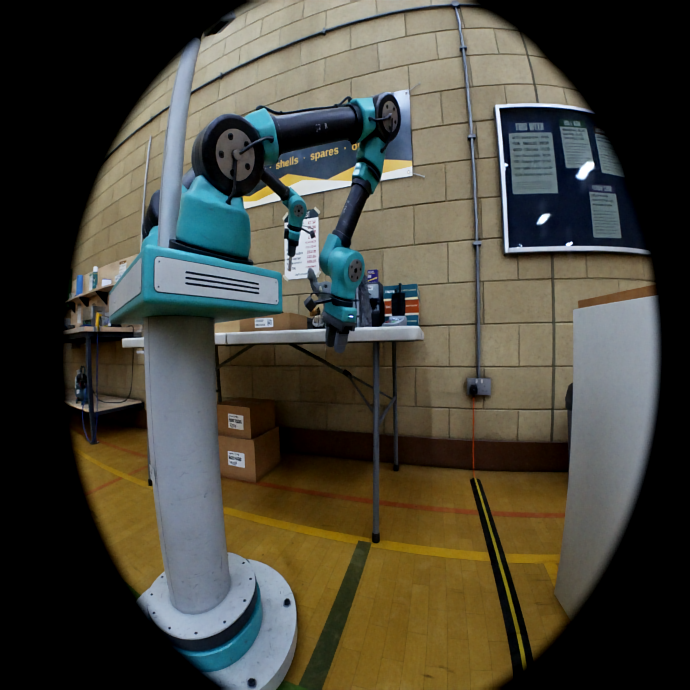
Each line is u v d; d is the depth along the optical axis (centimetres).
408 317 144.1
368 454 190.5
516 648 60.1
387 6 179.0
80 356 296.6
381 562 99.1
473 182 166.9
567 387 156.9
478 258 167.5
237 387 221.6
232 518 124.5
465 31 164.7
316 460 192.8
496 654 60.7
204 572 59.4
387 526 120.4
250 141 49.2
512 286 164.5
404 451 183.6
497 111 158.5
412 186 179.4
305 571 94.7
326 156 194.6
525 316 162.9
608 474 57.5
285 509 133.9
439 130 173.3
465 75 165.0
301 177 200.4
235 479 163.2
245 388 219.5
